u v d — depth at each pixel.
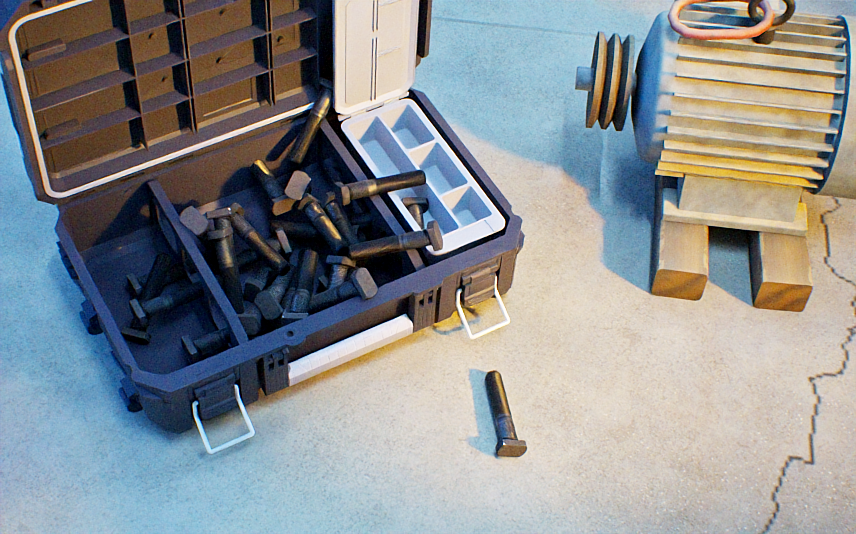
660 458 1.828
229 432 1.826
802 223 1.982
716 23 1.900
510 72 2.254
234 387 1.761
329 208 1.952
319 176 2.070
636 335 1.946
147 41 1.790
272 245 1.930
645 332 1.950
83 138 1.853
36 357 1.885
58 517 1.742
